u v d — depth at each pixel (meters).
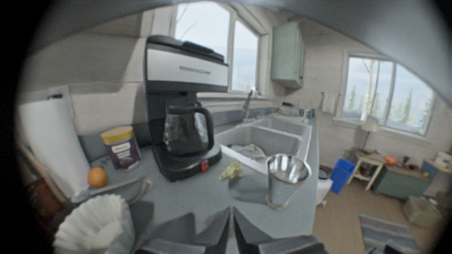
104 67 0.198
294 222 0.138
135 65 0.283
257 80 1.202
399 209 0.452
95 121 0.209
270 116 1.152
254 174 0.271
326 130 1.520
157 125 0.290
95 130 0.211
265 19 0.882
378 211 0.570
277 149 0.648
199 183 0.224
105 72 0.206
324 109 1.440
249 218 0.151
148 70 0.128
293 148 0.577
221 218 0.064
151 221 0.114
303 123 0.931
